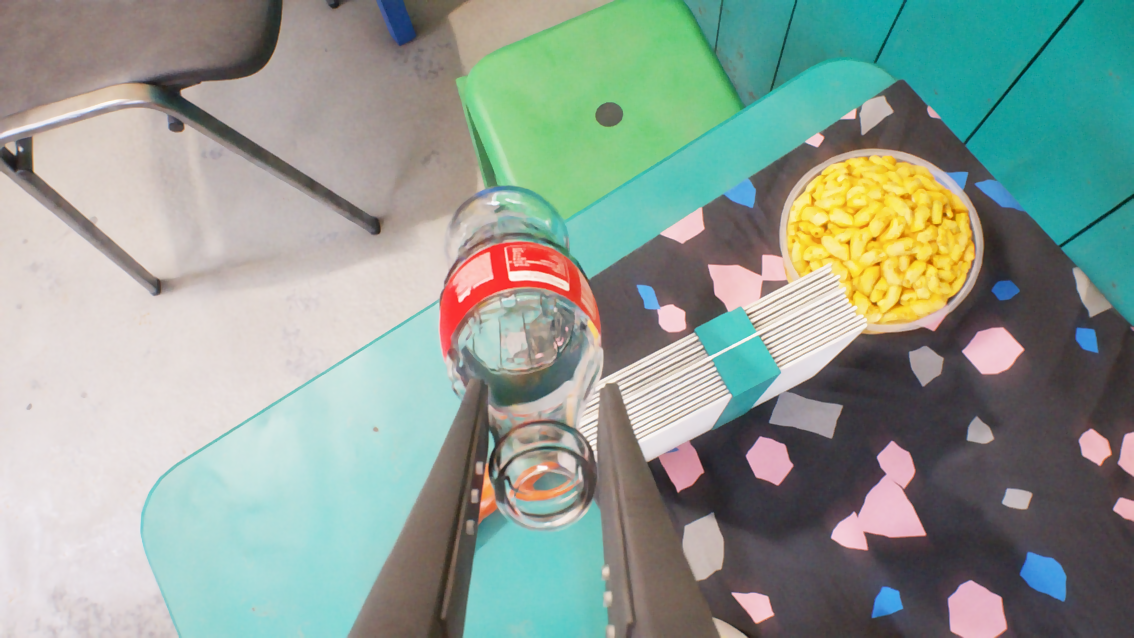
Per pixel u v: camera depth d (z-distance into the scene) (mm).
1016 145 764
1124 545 419
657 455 453
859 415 455
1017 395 448
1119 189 675
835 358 466
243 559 473
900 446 447
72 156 1449
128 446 1268
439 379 491
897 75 881
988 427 444
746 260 490
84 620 1194
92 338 1334
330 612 458
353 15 1468
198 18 913
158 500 490
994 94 754
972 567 424
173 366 1301
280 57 1459
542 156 831
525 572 452
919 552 430
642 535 131
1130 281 721
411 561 123
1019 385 449
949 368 456
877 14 854
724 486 452
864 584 428
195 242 1365
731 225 498
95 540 1229
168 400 1284
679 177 513
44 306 1363
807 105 517
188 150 1423
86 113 863
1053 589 417
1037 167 754
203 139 1426
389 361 499
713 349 351
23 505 1260
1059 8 631
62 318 1352
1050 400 445
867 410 455
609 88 848
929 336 463
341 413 492
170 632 1174
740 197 503
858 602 426
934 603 421
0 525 1255
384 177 1358
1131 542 419
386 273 1305
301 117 1415
